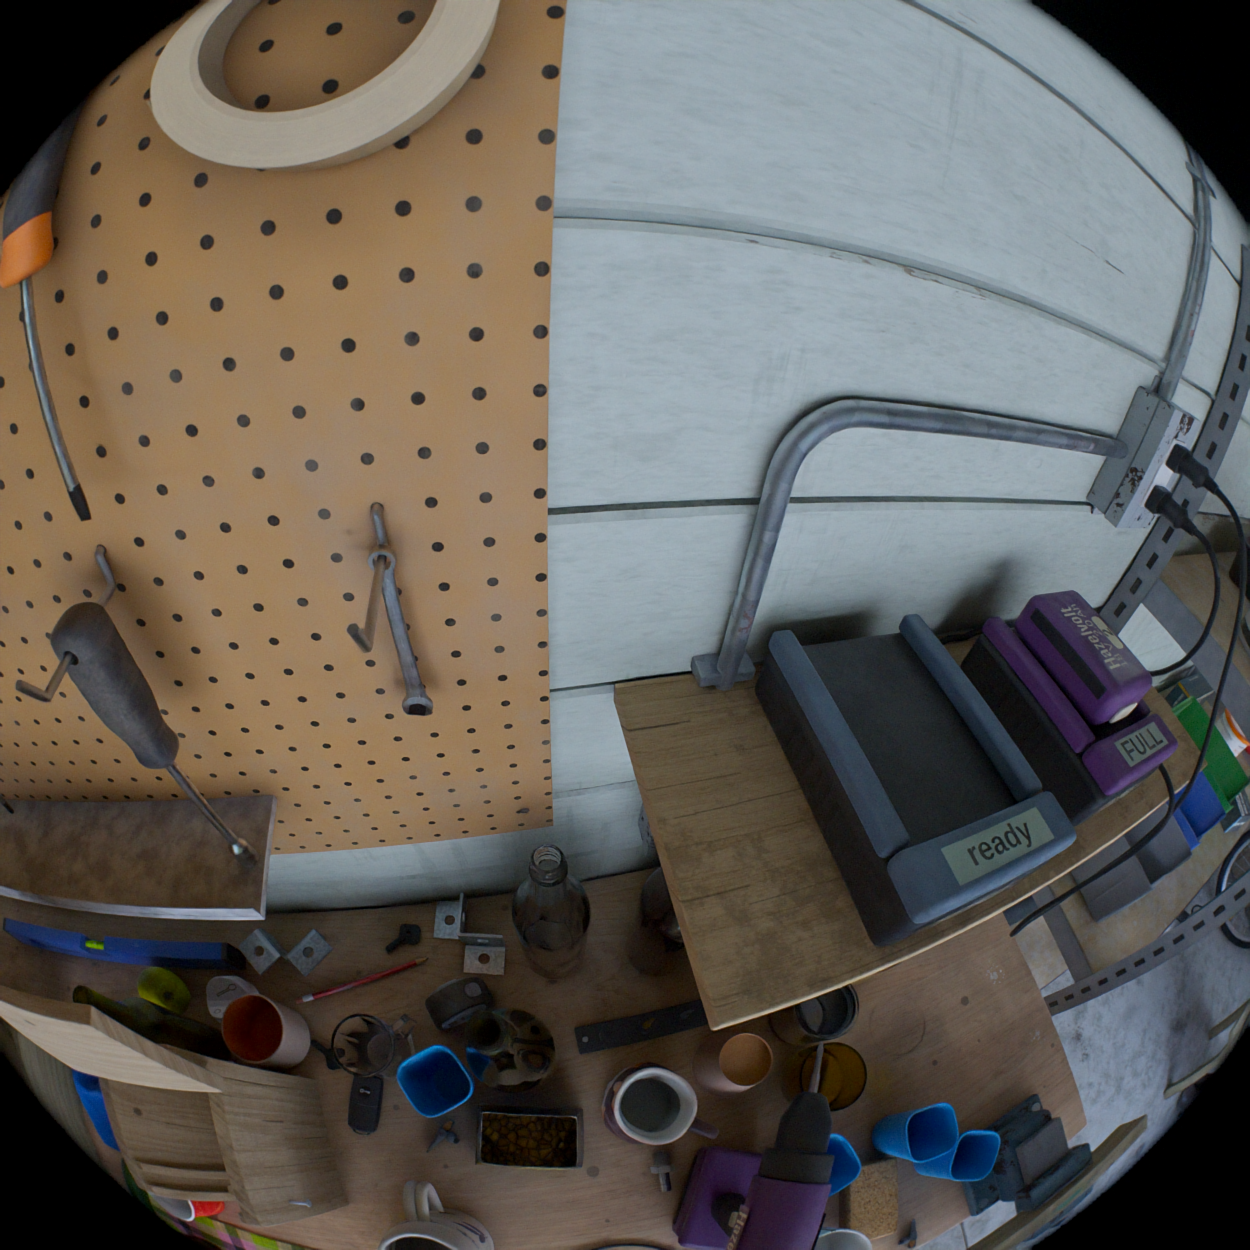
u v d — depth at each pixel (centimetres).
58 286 12.2
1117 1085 89.8
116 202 11.3
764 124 17.6
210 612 25.2
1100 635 33.4
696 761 35.8
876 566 38.6
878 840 25.8
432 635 30.1
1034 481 36.1
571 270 21.0
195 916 29.3
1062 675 34.1
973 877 23.1
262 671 28.8
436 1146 41.5
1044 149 17.9
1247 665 35.6
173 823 33.8
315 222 15.2
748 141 18.1
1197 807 60.5
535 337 20.5
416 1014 52.3
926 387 28.6
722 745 36.9
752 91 16.4
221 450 19.9
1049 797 26.5
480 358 20.5
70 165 8.5
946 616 45.6
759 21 13.9
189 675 27.6
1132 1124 26.5
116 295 13.9
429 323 19.0
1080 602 36.3
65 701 26.0
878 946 26.1
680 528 32.2
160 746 23.5
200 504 21.2
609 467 28.4
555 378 24.4
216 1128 24.4
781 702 35.4
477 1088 47.1
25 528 18.2
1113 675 30.4
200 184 12.5
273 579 25.0
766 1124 45.5
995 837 24.7
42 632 22.3
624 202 19.4
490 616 30.2
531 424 23.1
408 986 54.6
